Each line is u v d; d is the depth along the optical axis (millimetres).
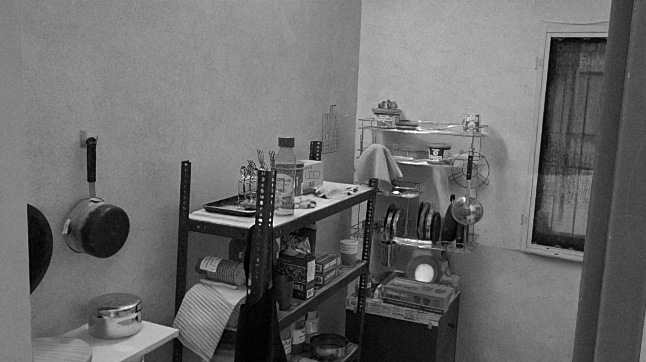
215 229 1812
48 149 1488
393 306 2819
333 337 2661
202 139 2046
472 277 3095
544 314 2965
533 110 2848
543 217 2887
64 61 1504
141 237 1822
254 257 1760
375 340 2877
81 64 1553
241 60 2210
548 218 2876
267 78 2387
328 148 2955
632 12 449
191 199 2024
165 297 1953
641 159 427
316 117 2819
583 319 489
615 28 455
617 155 433
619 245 439
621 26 453
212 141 2098
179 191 1963
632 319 442
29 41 1410
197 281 2102
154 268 1890
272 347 1825
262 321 1784
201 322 1819
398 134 3170
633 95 424
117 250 1612
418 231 2990
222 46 2095
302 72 2648
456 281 3031
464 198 2845
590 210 477
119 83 1678
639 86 422
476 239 3062
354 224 3340
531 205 2902
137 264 1818
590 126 2740
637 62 421
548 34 2779
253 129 2332
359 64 3215
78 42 1537
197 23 1959
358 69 3219
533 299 2978
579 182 2789
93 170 1580
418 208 3153
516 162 2934
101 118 1632
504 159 2956
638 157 427
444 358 2932
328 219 3063
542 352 2991
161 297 1935
